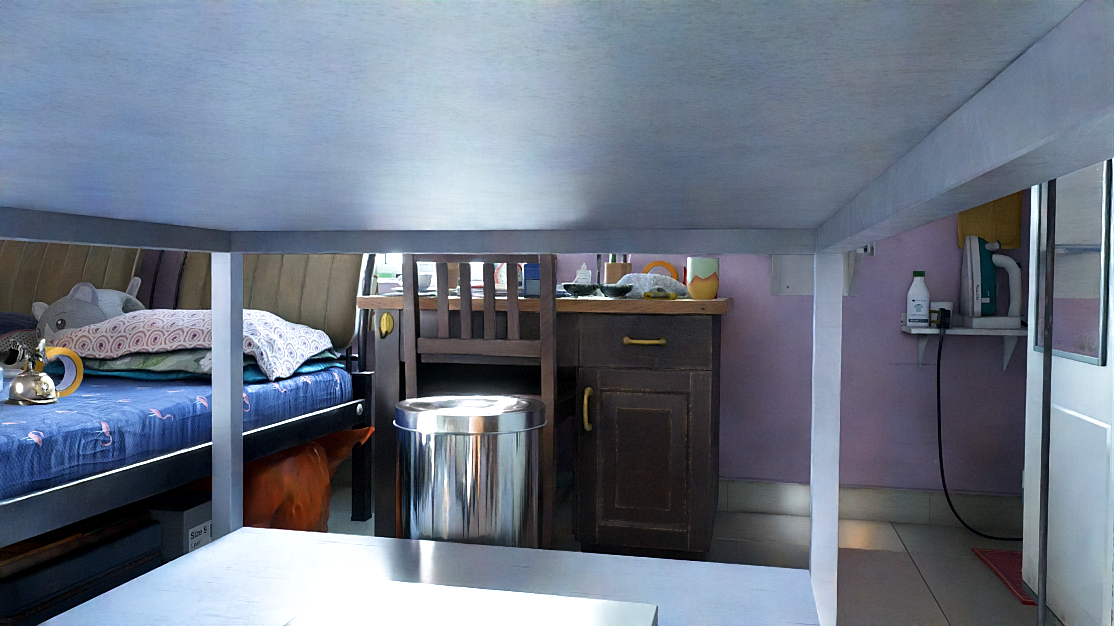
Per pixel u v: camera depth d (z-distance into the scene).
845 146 0.594
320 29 0.331
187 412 1.801
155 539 1.784
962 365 2.593
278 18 0.318
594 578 1.420
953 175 0.469
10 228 1.157
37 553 1.514
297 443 2.197
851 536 2.484
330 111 0.489
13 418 1.590
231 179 0.819
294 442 2.182
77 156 0.677
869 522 2.634
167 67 0.393
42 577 1.497
